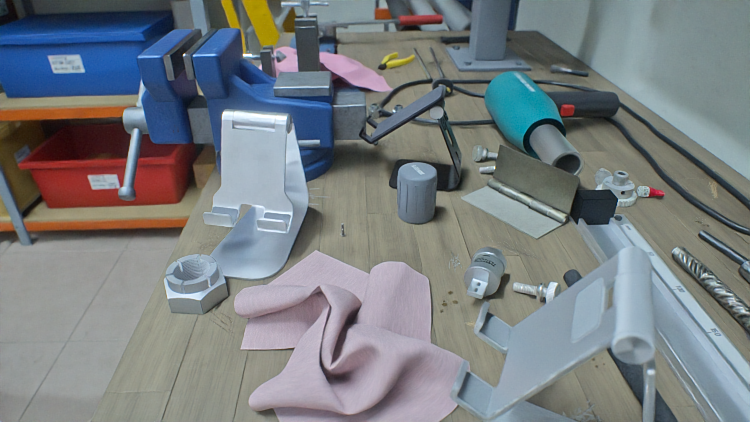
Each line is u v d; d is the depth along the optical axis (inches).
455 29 58.16
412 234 19.57
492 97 27.44
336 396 12.20
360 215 20.75
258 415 12.68
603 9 37.62
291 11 81.47
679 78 28.97
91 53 67.83
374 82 35.17
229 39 22.10
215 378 13.67
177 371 13.86
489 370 13.90
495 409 9.61
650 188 21.71
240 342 14.80
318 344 12.78
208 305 15.87
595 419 12.53
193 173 89.26
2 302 68.37
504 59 39.83
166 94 21.06
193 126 22.93
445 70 38.29
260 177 17.75
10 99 70.67
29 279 72.65
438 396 12.89
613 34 36.31
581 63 40.14
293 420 12.50
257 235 19.30
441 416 12.59
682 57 28.61
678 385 13.37
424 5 65.64
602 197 19.29
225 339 14.90
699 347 14.31
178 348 14.58
